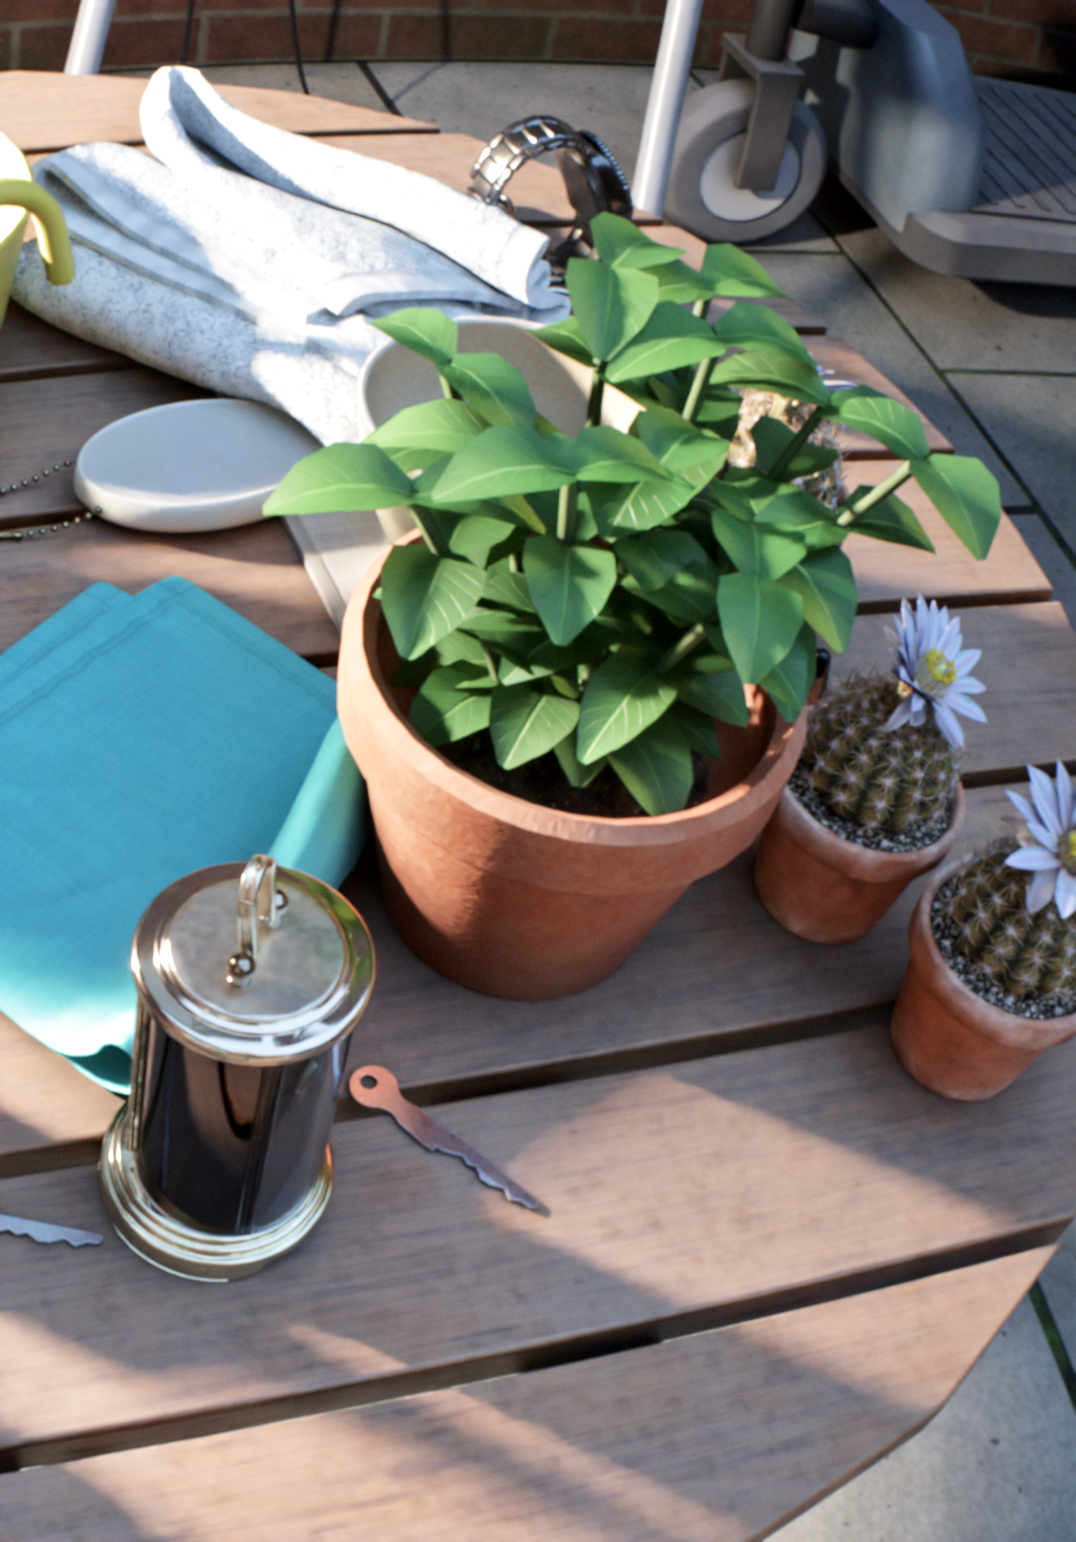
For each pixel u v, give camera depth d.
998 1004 0.491
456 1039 0.539
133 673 0.606
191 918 0.432
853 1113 0.529
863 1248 0.505
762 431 0.450
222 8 2.135
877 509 0.425
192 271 0.668
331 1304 0.493
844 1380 0.483
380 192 0.685
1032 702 0.625
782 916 0.561
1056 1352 1.281
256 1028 0.419
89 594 0.630
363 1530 0.460
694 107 1.864
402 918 0.545
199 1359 0.484
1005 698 0.625
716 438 0.423
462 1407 0.478
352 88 2.184
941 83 1.729
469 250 0.674
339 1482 0.466
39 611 0.626
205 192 0.675
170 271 0.668
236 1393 0.479
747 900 0.570
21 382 0.694
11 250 0.637
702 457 0.413
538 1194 0.512
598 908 0.492
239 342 0.652
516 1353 0.489
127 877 0.561
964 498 0.393
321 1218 0.507
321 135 0.811
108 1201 0.500
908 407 0.716
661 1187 0.514
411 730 0.472
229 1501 0.463
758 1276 0.500
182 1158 0.464
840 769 0.514
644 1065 0.549
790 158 1.920
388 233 0.681
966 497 0.393
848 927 0.552
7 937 0.548
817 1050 0.541
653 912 0.508
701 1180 0.516
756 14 1.772
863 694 0.513
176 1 2.116
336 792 0.532
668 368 0.413
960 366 1.934
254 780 0.583
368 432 0.573
